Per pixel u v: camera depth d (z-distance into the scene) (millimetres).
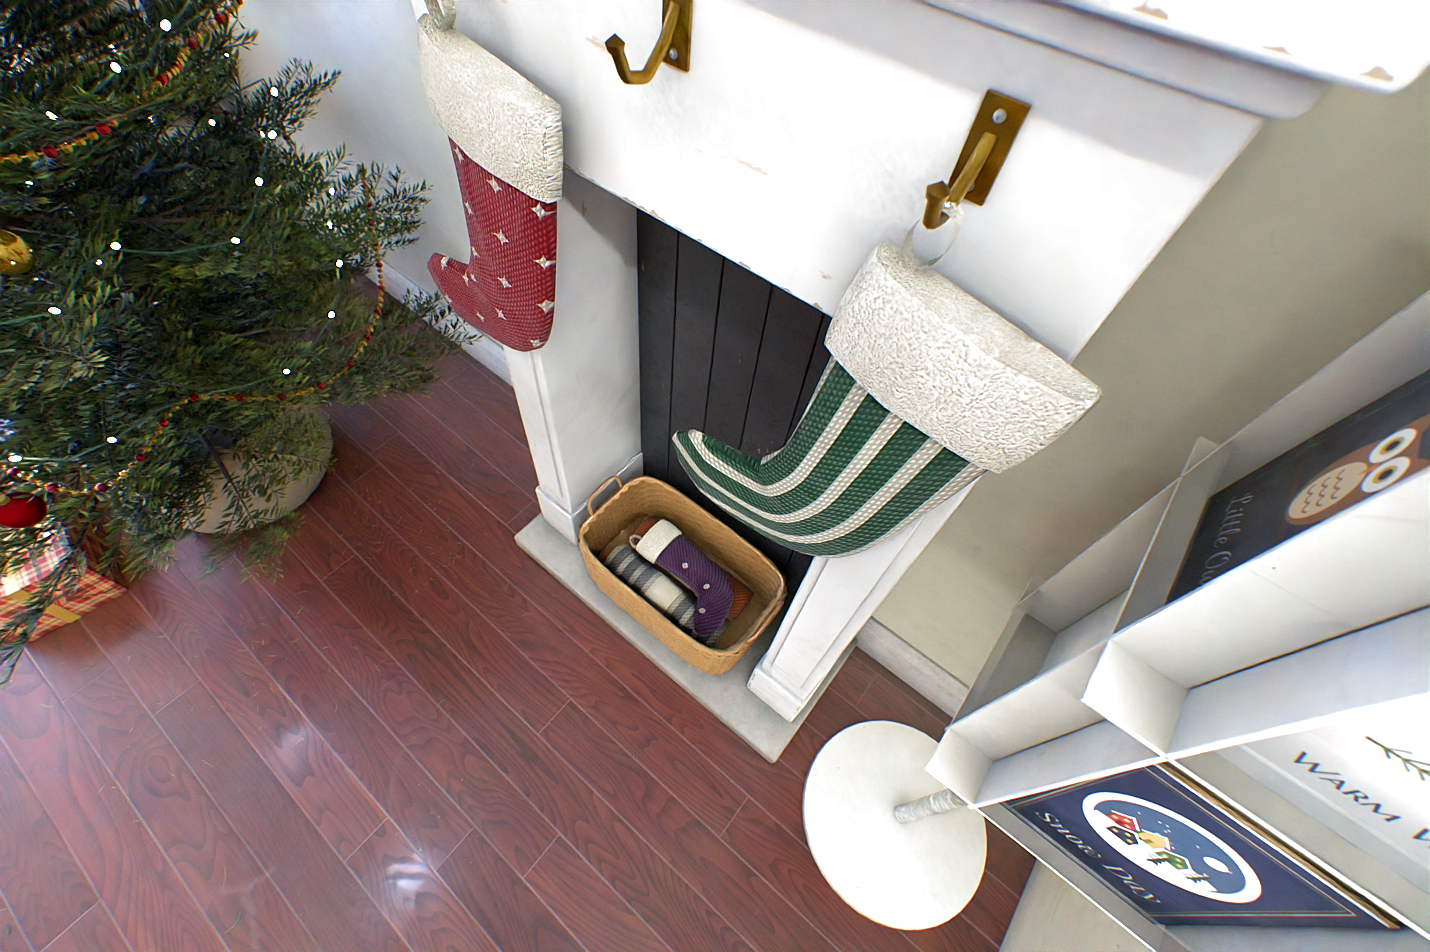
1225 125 258
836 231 409
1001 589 857
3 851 966
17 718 1066
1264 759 312
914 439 423
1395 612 253
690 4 372
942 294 349
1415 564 237
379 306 931
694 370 953
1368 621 262
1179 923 461
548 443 997
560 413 944
